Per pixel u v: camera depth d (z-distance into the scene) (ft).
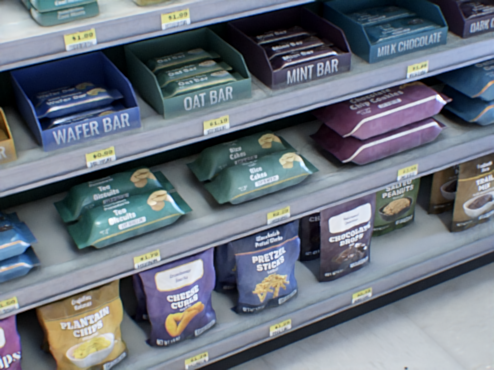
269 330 4.675
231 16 3.843
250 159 4.516
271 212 4.343
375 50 4.369
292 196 4.420
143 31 3.680
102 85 4.203
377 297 5.222
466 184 5.095
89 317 4.137
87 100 3.861
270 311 4.726
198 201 4.408
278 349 5.007
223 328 4.619
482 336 5.047
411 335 5.074
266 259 4.519
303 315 4.753
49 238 4.166
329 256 4.822
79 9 3.565
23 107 3.899
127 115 3.819
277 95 4.123
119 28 3.617
